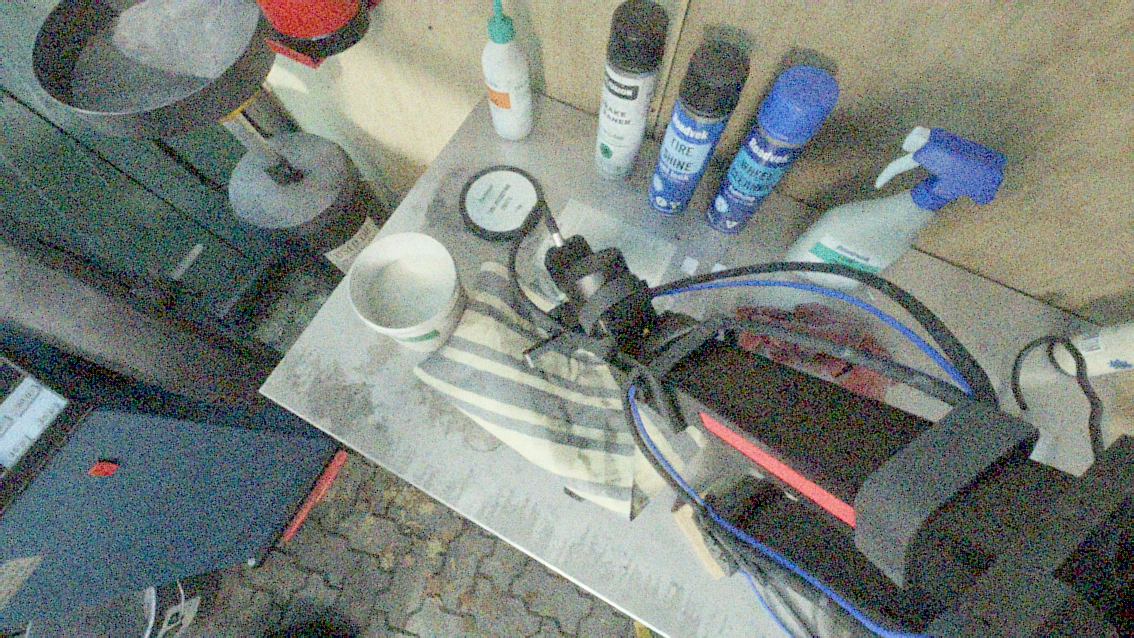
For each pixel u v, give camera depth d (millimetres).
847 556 260
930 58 441
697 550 496
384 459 543
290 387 572
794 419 217
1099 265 537
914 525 156
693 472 537
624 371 342
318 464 1370
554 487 532
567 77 689
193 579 1192
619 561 506
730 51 448
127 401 771
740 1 479
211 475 972
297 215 1090
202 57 866
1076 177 468
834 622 485
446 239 644
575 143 700
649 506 525
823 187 634
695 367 289
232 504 1083
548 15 610
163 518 903
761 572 365
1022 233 550
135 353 664
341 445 1411
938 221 592
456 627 1254
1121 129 416
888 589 223
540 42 656
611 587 497
